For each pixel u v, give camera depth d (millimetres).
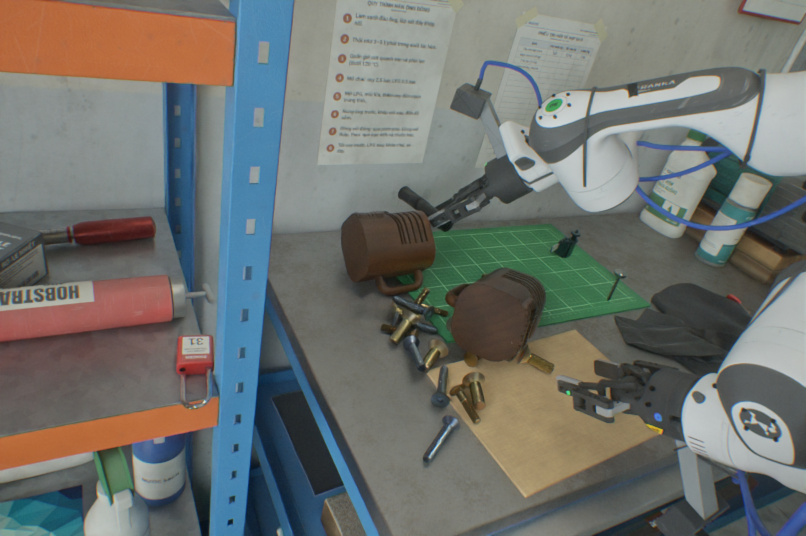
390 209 1107
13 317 577
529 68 1059
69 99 757
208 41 401
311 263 937
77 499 861
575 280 1064
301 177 980
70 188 822
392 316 843
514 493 633
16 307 579
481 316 764
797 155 591
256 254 518
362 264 871
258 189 481
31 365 583
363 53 900
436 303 909
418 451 656
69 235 748
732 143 619
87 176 823
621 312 1007
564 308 974
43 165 789
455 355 815
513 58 1030
